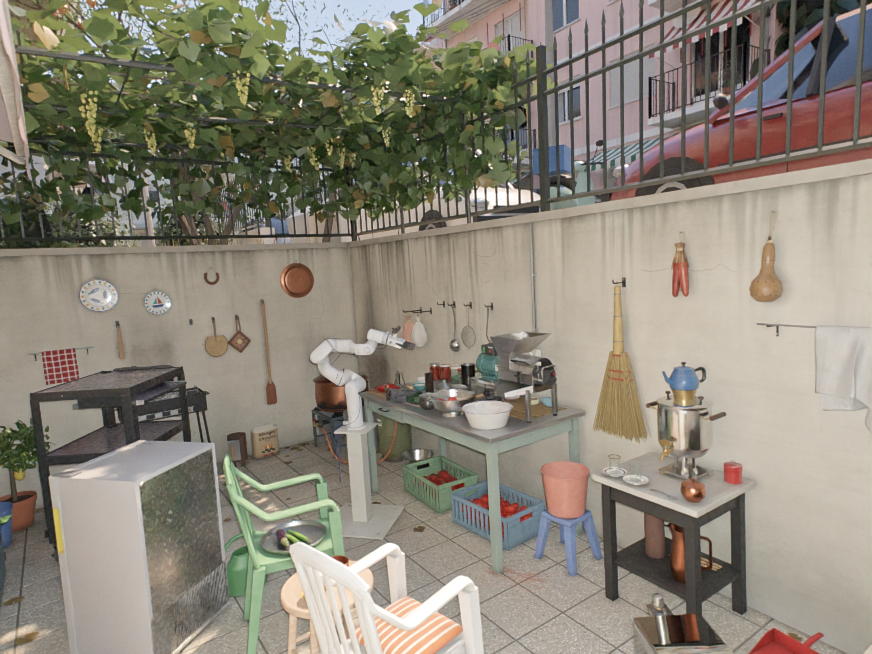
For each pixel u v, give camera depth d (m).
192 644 2.561
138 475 2.340
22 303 4.118
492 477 2.894
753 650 2.314
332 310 5.516
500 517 2.942
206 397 4.881
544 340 3.475
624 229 2.909
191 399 4.441
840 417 2.210
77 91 3.205
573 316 3.259
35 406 3.239
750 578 2.580
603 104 3.072
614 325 2.931
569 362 3.326
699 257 2.595
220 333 4.916
